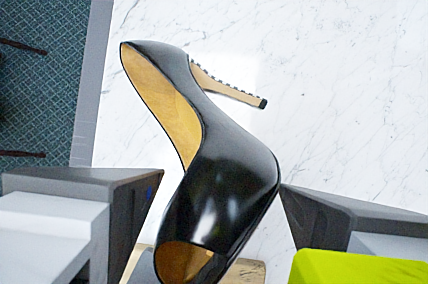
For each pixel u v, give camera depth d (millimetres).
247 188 94
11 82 1155
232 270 226
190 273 97
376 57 242
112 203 52
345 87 243
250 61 248
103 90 255
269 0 249
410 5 242
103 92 255
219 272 80
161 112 207
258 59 248
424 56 240
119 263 61
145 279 221
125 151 252
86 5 1148
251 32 249
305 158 243
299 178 242
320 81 244
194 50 251
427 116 238
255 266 227
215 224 83
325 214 65
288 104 245
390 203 237
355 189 239
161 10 254
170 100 228
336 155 241
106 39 260
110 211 52
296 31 247
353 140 241
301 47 246
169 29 253
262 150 124
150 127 251
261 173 104
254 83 247
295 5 248
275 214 242
